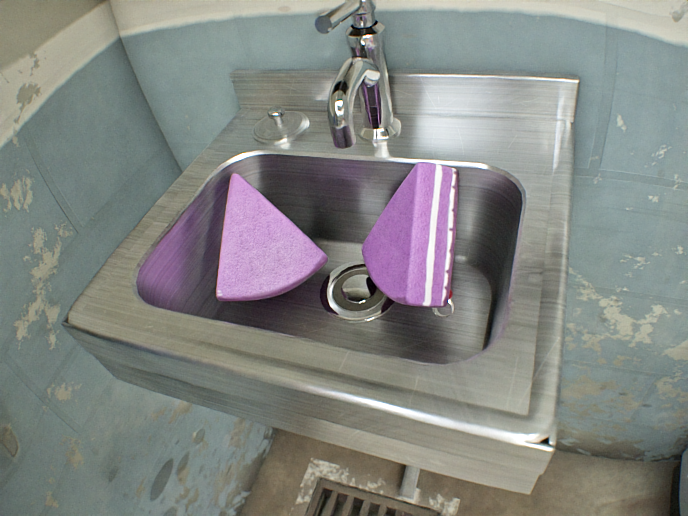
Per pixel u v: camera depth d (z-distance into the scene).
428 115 0.516
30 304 0.518
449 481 1.069
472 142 0.470
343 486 1.098
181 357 0.342
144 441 0.747
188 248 0.478
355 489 1.090
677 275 0.581
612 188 0.526
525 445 0.266
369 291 0.512
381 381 0.304
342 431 0.351
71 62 0.508
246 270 0.483
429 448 0.315
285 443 1.191
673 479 0.927
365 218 0.537
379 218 0.489
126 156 0.641
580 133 0.490
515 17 0.423
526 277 0.344
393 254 0.454
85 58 0.531
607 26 0.392
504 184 0.438
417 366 0.308
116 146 0.621
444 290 0.442
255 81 0.557
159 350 0.349
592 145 0.495
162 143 0.703
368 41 0.421
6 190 0.455
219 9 0.512
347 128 0.403
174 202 0.477
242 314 0.522
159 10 0.531
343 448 1.160
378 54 0.436
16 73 0.427
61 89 0.507
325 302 0.513
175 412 0.818
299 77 0.534
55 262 0.552
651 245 0.564
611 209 0.547
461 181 0.462
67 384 0.586
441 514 1.021
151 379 0.414
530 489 0.323
